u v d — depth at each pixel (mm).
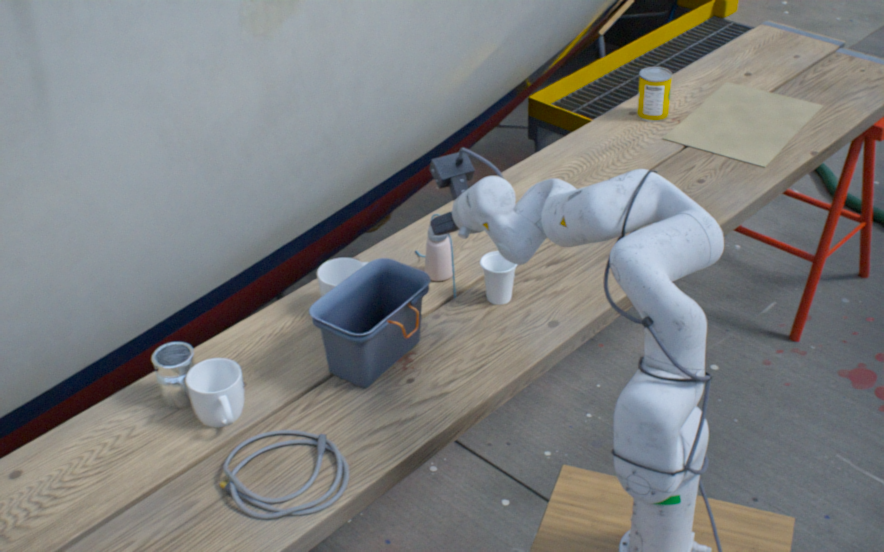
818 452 2680
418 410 1898
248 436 1859
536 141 4226
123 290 2257
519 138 7321
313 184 2612
